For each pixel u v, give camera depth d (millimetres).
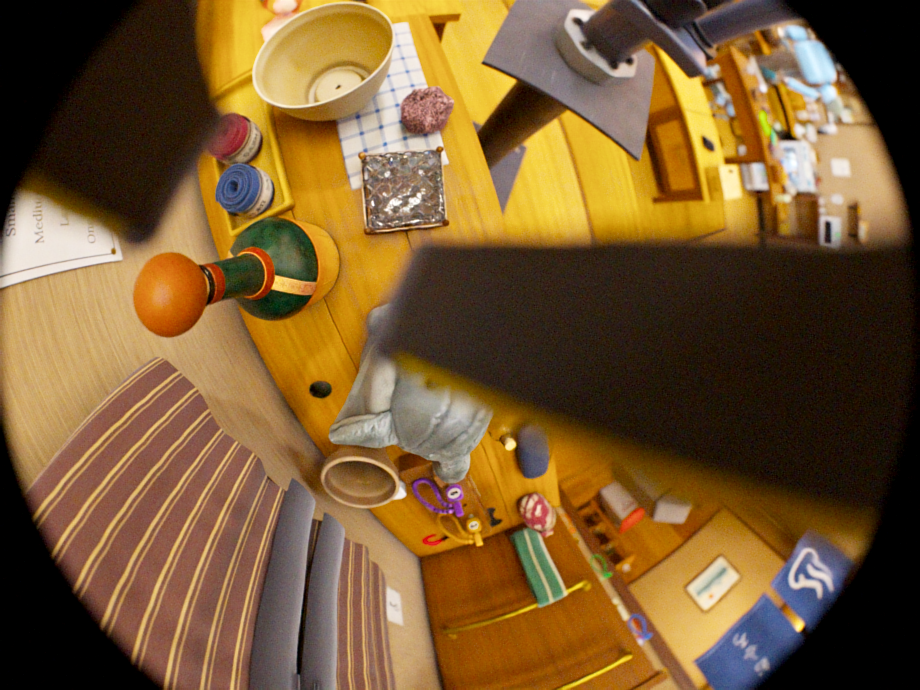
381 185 289
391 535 517
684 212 1453
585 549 880
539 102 444
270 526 150
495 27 872
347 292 345
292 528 166
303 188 290
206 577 64
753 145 713
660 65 735
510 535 575
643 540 1714
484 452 478
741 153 1368
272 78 179
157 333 83
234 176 209
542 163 1183
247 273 161
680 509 1290
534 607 347
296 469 329
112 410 67
